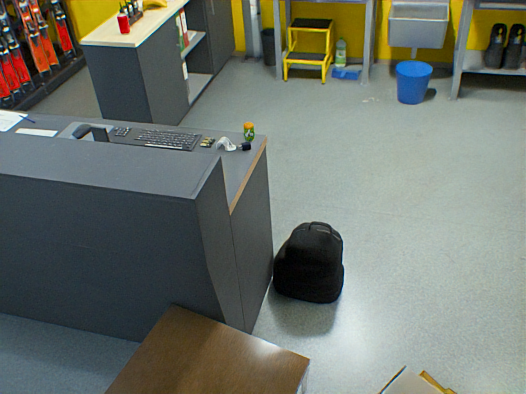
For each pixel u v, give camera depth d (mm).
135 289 2121
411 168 3534
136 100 3568
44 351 2564
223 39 4746
